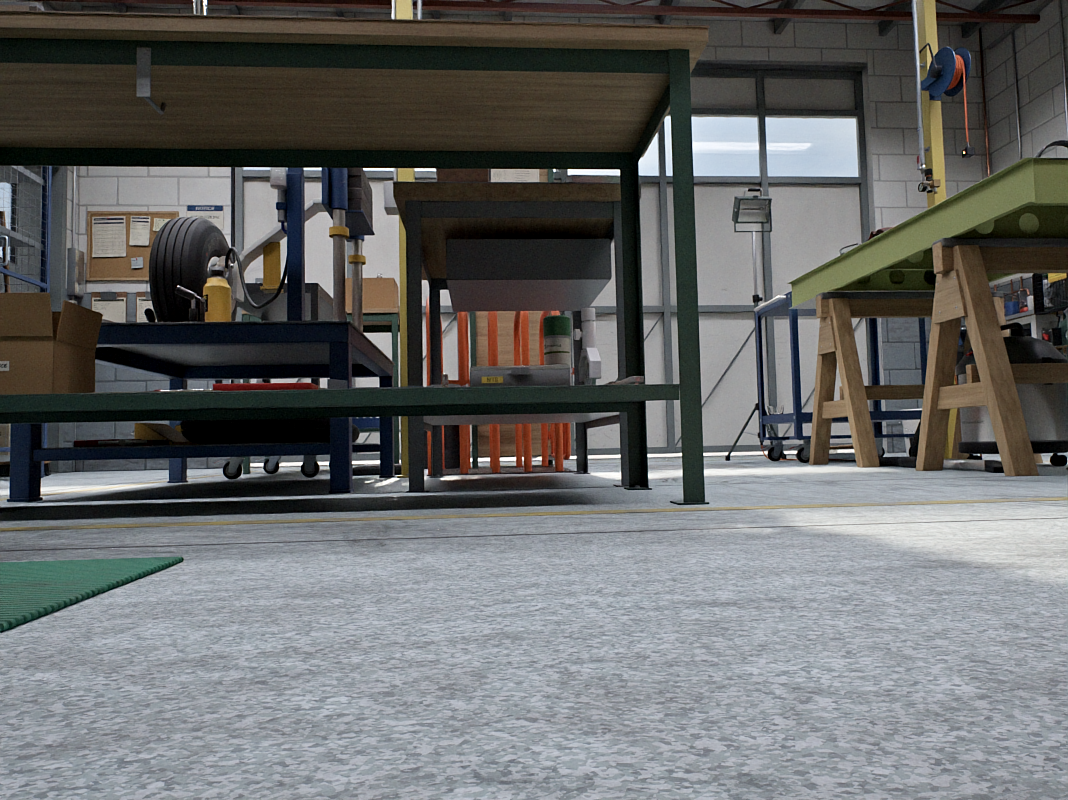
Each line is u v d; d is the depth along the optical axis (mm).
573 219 2109
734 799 233
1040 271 2276
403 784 248
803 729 288
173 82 1457
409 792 242
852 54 5433
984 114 5456
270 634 455
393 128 1688
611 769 256
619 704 320
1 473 3912
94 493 2144
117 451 1866
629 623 463
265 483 2554
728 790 239
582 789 242
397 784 248
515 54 1354
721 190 5414
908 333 5334
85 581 625
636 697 328
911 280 3058
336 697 337
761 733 285
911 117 5437
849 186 5489
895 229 2557
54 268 4719
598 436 5236
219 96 1518
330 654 407
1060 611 469
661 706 316
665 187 5342
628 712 310
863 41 5445
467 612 503
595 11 4726
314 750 278
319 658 400
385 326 4076
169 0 4514
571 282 2177
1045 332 4205
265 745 284
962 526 919
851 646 401
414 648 416
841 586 564
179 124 1644
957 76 3340
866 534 863
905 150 5418
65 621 503
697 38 1349
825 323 3045
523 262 2131
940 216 2308
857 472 2410
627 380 1436
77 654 419
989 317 2144
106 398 1263
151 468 4885
